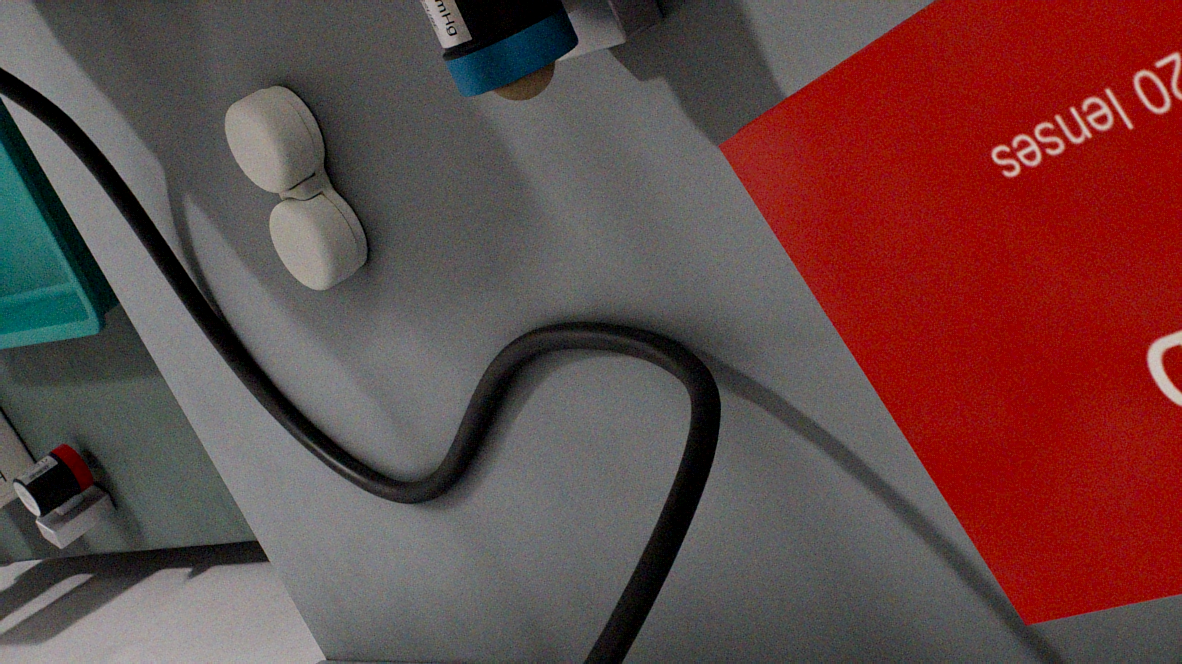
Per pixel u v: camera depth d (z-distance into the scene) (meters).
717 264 0.452
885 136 0.268
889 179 0.271
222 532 0.983
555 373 0.526
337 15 0.515
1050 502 0.281
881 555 0.463
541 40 0.403
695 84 0.426
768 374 0.459
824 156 0.278
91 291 0.849
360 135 0.537
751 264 0.443
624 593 0.419
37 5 0.641
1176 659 0.408
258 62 0.557
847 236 0.283
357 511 0.659
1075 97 0.241
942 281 0.274
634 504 0.530
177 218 0.646
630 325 0.490
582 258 0.490
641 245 0.470
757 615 0.514
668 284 0.470
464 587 0.630
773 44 0.403
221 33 0.564
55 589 1.262
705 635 0.538
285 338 0.633
